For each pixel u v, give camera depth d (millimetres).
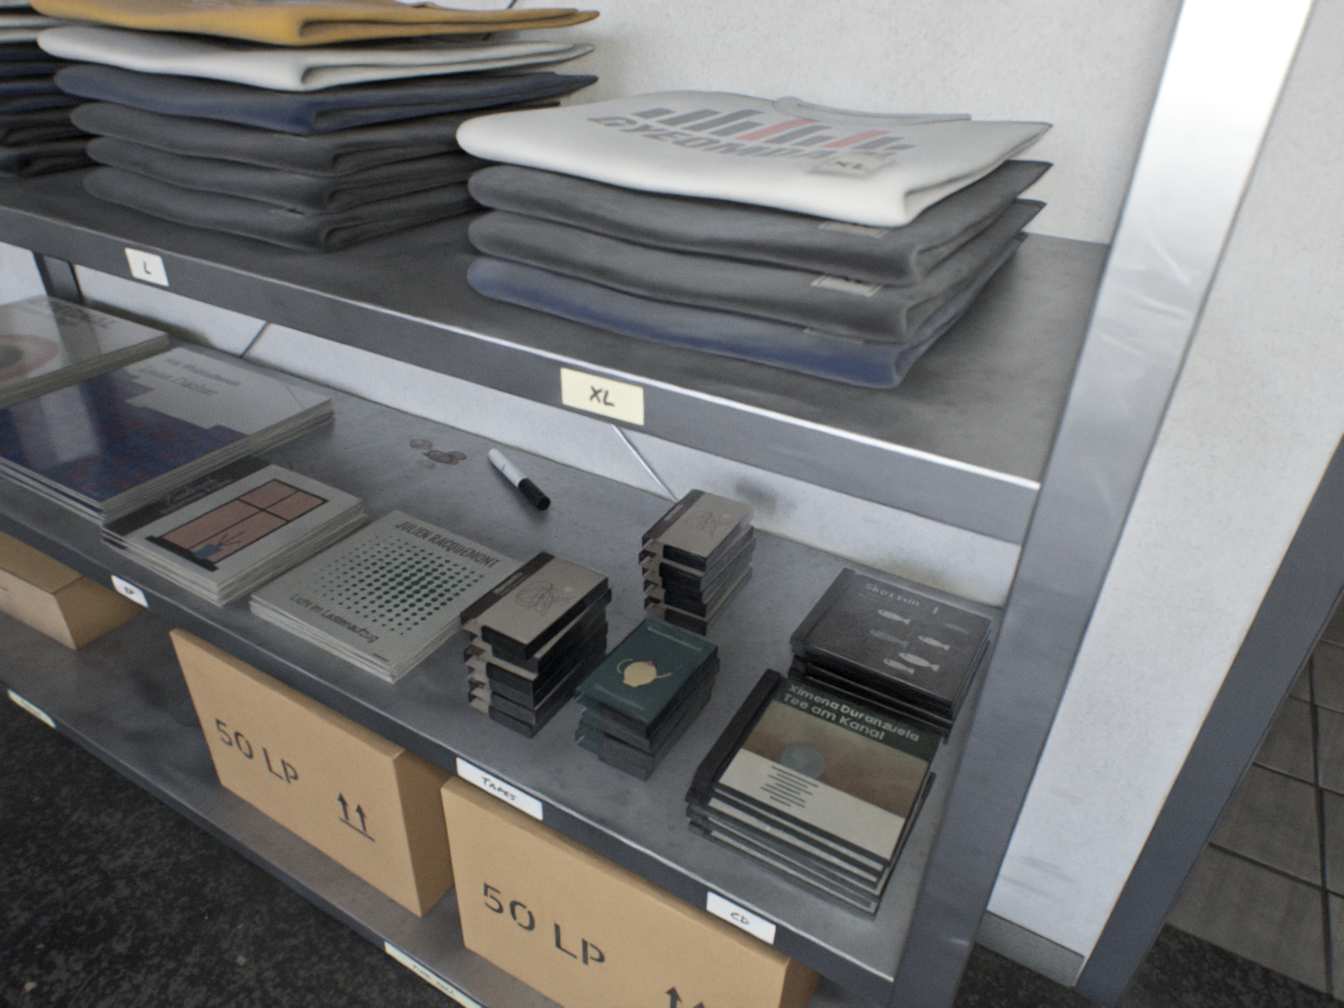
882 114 667
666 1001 792
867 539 934
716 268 472
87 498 948
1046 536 369
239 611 838
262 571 869
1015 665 404
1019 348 492
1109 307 318
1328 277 636
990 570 877
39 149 760
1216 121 279
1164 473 753
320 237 591
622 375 447
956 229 441
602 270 462
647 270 463
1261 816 1296
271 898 1134
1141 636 828
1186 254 299
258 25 514
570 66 864
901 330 408
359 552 895
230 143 580
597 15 742
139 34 638
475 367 498
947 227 436
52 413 1109
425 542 913
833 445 404
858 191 395
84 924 1096
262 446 1095
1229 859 1231
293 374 1315
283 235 588
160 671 1293
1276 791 1336
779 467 424
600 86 857
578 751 705
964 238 469
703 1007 765
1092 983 1041
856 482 406
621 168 444
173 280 608
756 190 411
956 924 499
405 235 646
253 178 597
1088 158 678
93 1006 1012
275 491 972
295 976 1049
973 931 494
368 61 570
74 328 1314
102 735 1186
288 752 965
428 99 618
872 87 734
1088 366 331
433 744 713
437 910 986
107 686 1264
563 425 1083
